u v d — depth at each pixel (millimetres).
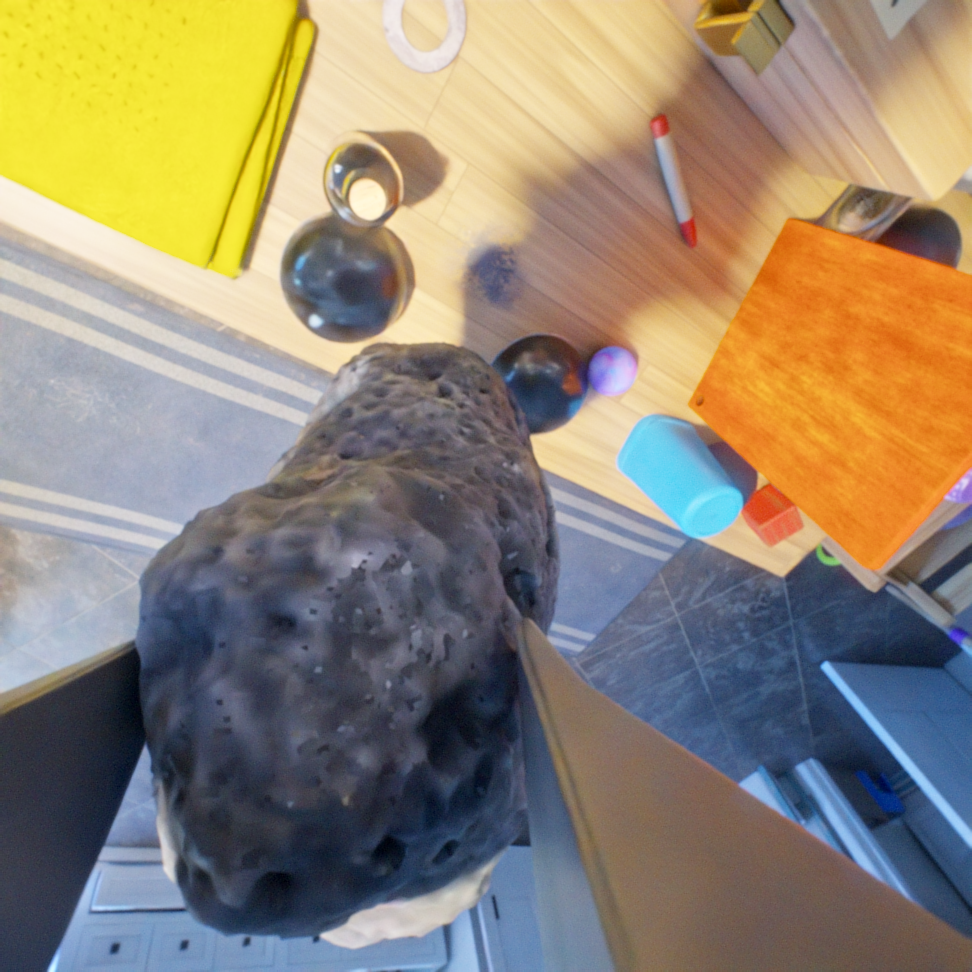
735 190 380
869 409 329
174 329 1104
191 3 256
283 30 269
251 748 70
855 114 278
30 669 1554
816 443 360
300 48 282
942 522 1213
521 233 367
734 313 437
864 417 331
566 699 63
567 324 412
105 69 263
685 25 314
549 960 64
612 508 1657
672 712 2502
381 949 2431
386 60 300
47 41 253
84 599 1451
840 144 314
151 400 1178
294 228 338
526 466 153
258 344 1160
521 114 327
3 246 967
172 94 272
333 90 302
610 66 323
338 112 308
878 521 318
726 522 431
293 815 68
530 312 401
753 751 2951
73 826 78
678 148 357
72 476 1240
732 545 608
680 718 2552
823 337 363
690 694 2438
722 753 2882
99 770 83
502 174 344
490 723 90
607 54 319
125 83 267
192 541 90
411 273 367
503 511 128
